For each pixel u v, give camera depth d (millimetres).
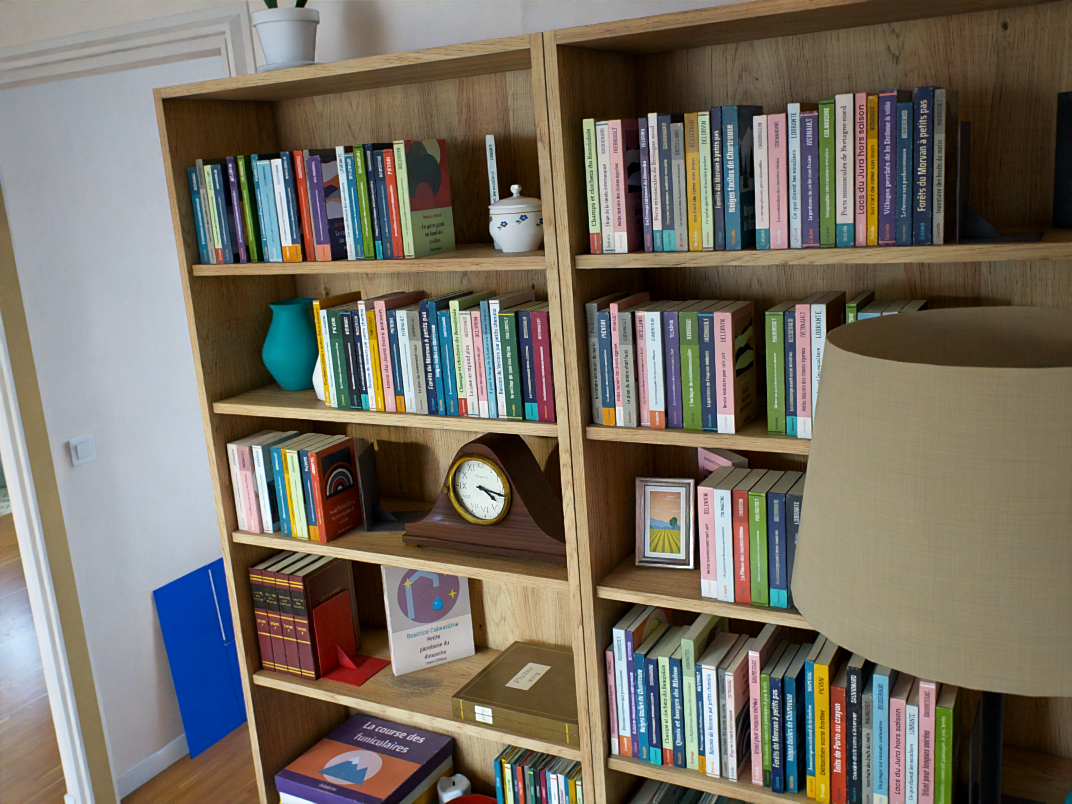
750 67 1605
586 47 1516
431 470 2097
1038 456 860
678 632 1711
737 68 1615
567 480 1606
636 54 1677
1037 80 1423
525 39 1467
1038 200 1457
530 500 1748
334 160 1754
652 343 1509
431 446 2083
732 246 1421
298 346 1970
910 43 1489
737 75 1618
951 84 1476
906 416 916
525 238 1641
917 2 1287
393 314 1730
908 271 1563
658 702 1650
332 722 2327
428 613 2045
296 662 2057
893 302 1425
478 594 2114
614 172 1477
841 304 1457
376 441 2149
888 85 1516
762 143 1368
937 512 901
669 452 1828
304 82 1727
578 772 1800
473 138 1871
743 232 1422
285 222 1792
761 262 1390
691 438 1501
